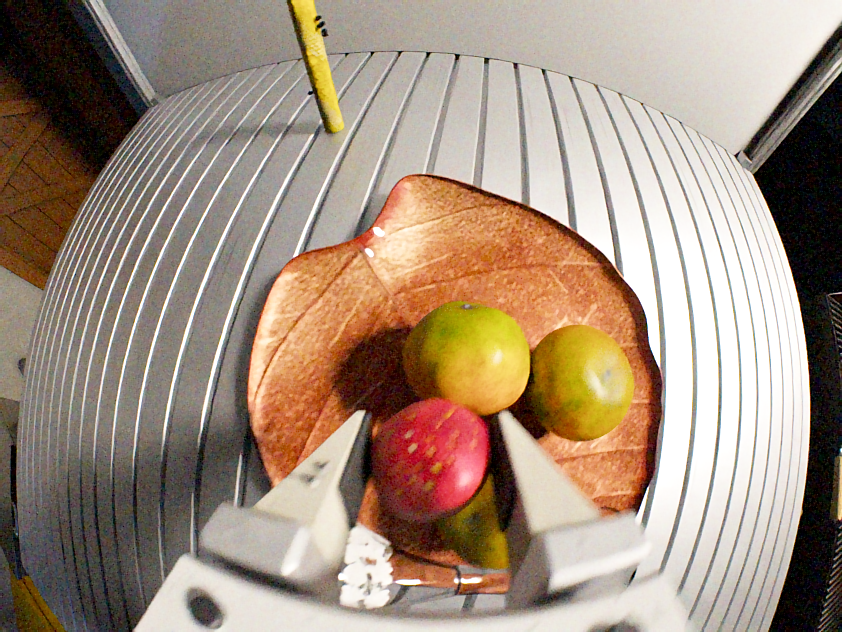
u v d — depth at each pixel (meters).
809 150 0.748
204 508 0.193
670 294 0.251
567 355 0.165
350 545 0.127
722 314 0.239
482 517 0.138
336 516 0.060
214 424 0.222
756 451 0.173
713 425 0.198
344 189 0.303
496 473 0.077
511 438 0.076
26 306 0.528
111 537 0.157
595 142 0.331
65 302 0.279
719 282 0.254
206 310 0.261
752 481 0.160
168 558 0.164
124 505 0.180
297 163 0.326
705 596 0.113
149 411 0.224
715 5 0.121
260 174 0.331
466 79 0.380
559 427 0.164
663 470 0.191
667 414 0.210
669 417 0.209
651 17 0.216
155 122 0.439
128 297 0.272
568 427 0.159
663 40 0.243
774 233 0.285
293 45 0.413
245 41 0.387
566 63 0.376
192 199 0.326
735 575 0.110
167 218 0.311
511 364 0.159
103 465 0.195
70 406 0.218
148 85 0.425
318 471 0.064
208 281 0.280
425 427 0.077
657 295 0.258
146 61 0.356
